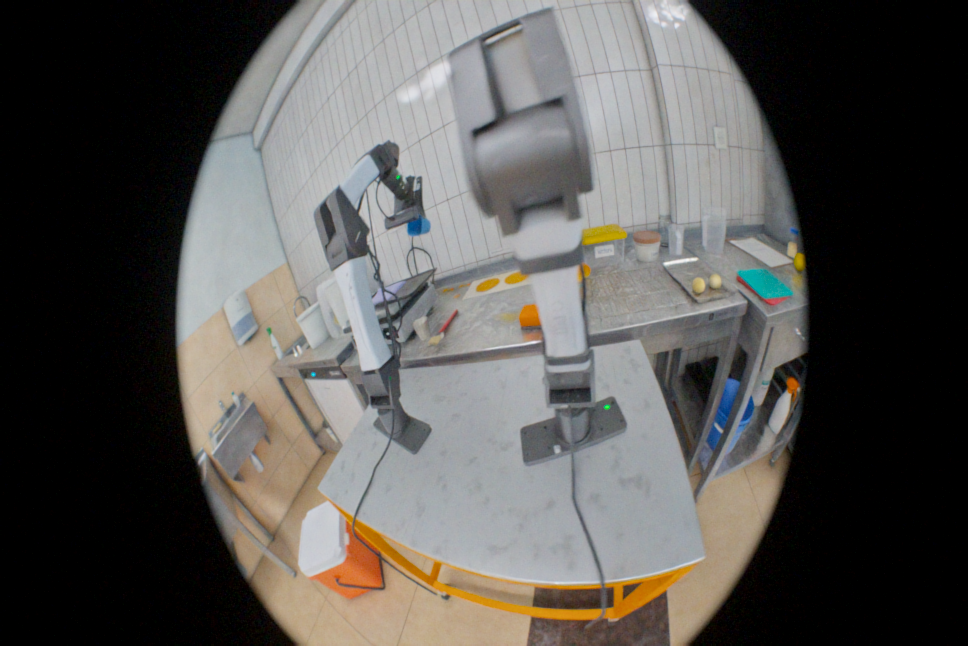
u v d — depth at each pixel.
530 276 0.205
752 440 0.541
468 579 0.829
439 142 0.978
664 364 1.118
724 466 0.573
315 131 1.040
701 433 0.610
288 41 0.619
